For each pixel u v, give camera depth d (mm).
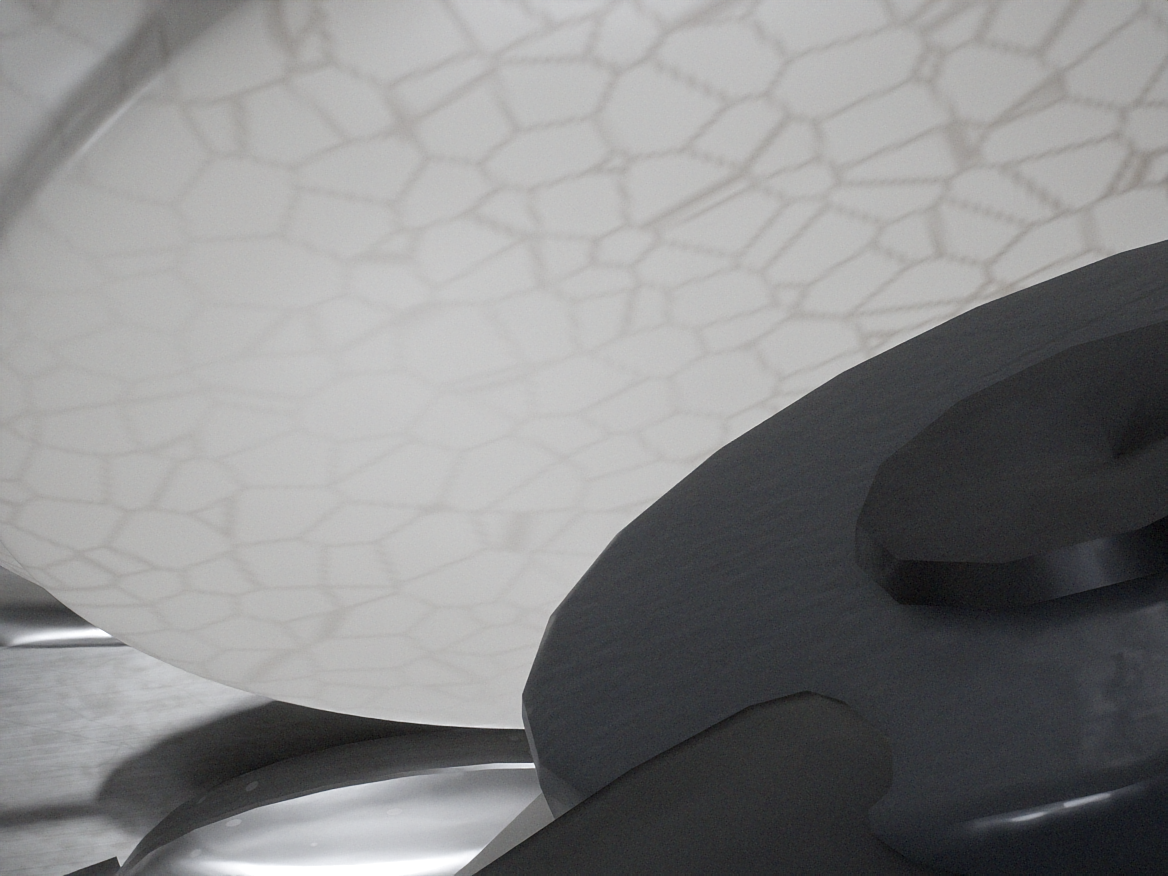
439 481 188
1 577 318
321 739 412
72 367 174
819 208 170
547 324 176
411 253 168
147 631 202
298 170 161
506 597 203
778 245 173
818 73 161
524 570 200
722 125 163
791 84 161
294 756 415
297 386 177
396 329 174
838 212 171
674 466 191
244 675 209
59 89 160
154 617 200
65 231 164
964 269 178
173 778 414
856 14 157
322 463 185
